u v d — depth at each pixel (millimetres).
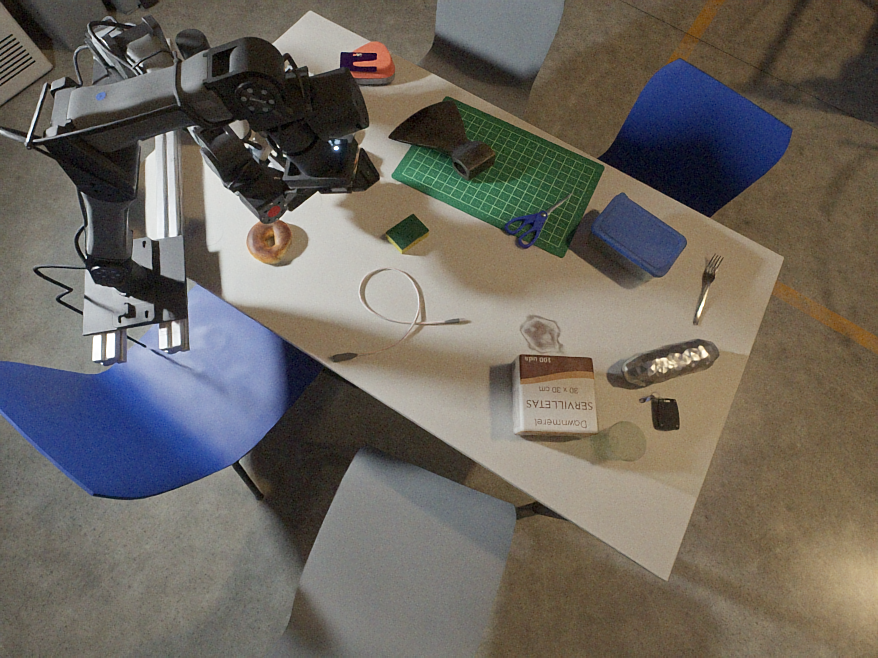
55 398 912
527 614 1427
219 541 1435
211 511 1463
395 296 970
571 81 2236
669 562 827
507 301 985
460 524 1093
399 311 959
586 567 1485
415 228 1004
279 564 1425
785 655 1439
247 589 1396
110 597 1364
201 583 1393
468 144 1080
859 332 1863
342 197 1046
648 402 929
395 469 1129
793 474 1640
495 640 1396
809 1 2592
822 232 2026
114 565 1393
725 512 1577
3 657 1294
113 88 501
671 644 1427
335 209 1034
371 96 1157
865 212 2084
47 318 1642
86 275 889
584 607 1445
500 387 918
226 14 2226
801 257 1971
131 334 1643
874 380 1792
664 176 1431
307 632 971
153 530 1433
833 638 1465
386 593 1041
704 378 956
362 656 969
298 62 1180
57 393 932
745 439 1672
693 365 908
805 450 1674
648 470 882
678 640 1432
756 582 1506
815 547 1558
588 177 1114
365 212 1037
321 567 1045
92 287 881
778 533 1565
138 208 999
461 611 1035
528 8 1374
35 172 1845
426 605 1037
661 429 912
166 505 1460
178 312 876
